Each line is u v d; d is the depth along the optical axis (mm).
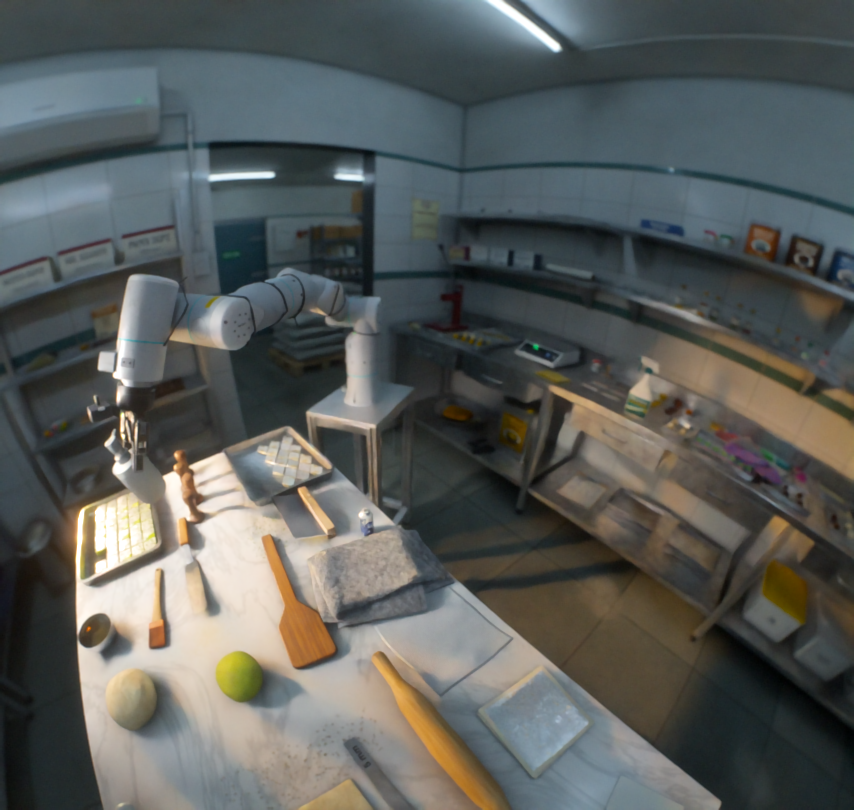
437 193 1978
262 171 3184
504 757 423
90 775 775
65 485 1417
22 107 390
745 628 1184
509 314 2281
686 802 321
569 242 1697
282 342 4208
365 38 863
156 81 646
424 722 434
